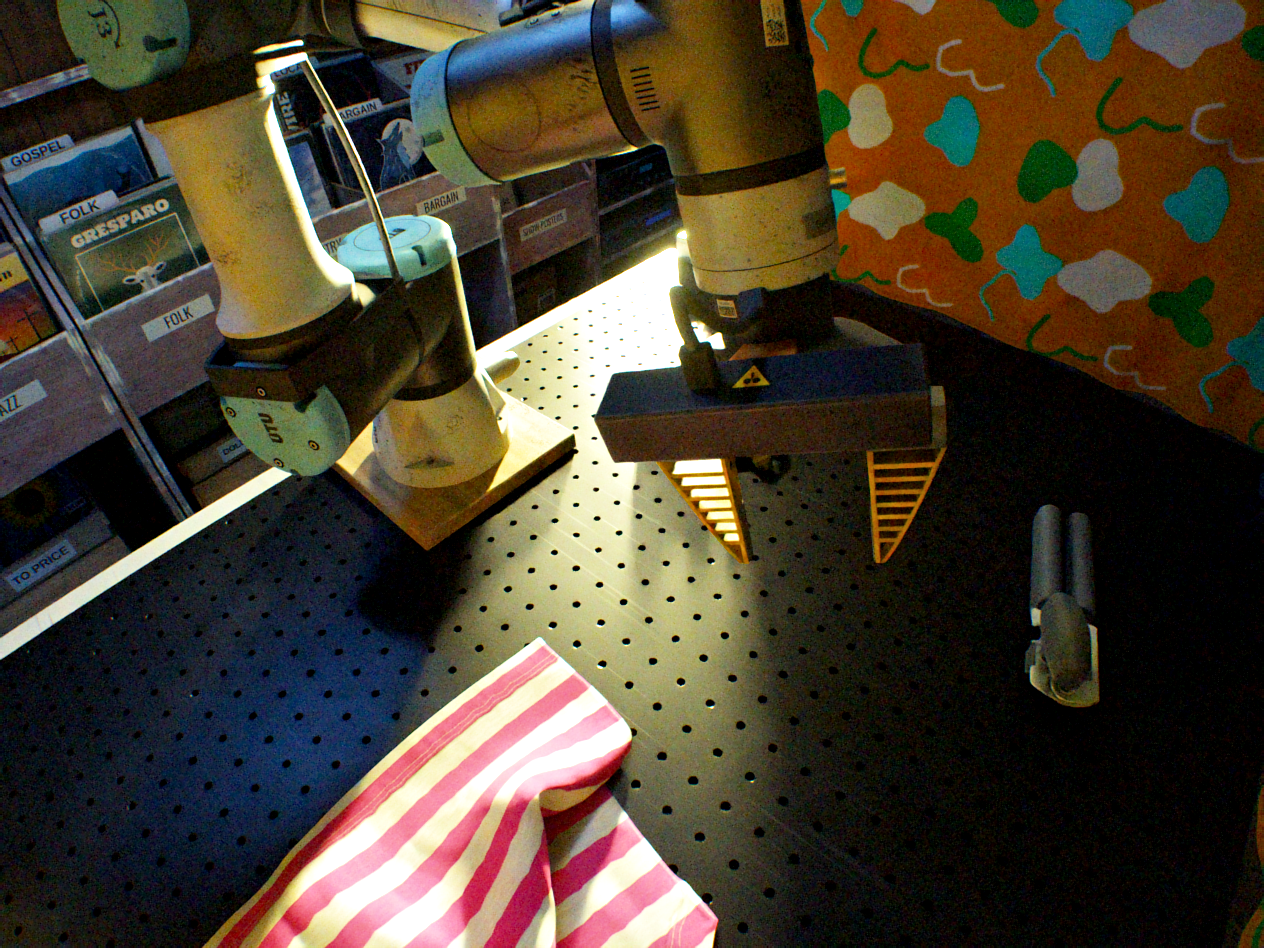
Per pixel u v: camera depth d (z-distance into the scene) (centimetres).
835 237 27.1
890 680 45.8
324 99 38.1
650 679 46.9
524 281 235.7
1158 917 32.8
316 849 37.6
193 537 58.5
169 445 176.0
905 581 52.1
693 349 24.6
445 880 36.6
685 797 40.6
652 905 35.6
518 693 46.2
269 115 34.4
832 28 71.6
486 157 27.7
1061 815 37.7
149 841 38.2
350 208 149.4
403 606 52.3
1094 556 52.8
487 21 33.7
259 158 34.3
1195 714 41.4
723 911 35.5
